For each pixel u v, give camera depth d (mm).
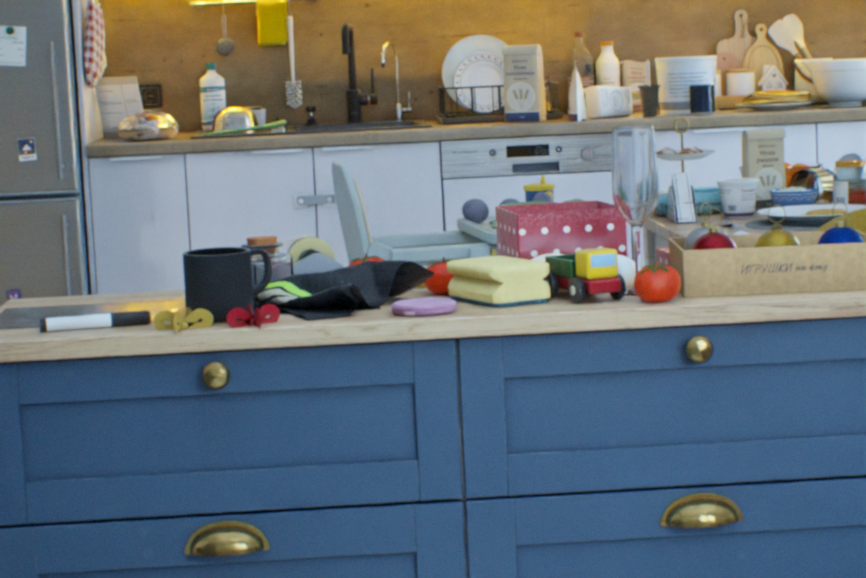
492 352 2610
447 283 2793
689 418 2644
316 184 6724
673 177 4804
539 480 2633
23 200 6559
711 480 2647
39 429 2592
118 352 2563
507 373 2614
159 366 2585
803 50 7298
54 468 2599
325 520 2621
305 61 7244
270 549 2620
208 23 7208
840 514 2663
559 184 6775
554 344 2614
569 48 7299
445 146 6734
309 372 2598
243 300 2637
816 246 2662
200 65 7222
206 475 2604
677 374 2636
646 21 7306
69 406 2591
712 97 6784
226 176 6702
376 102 7176
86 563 2607
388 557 2639
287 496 2614
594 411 2635
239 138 6673
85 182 6675
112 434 2598
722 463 2646
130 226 6701
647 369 2625
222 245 6727
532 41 7288
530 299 2674
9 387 2575
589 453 2633
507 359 2612
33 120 6531
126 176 6682
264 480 2610
